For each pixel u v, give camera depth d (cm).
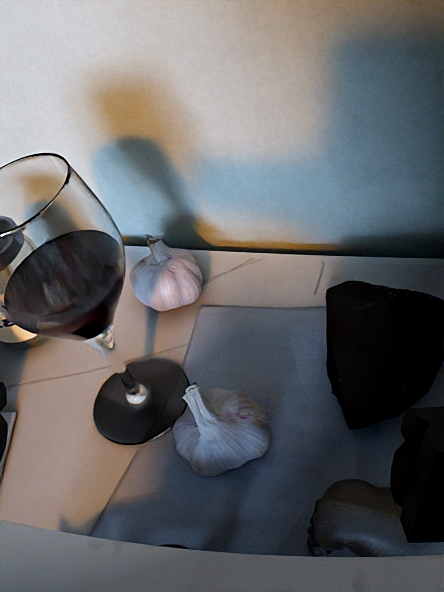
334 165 38.0
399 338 29.3
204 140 44.1
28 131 55.8
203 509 30.2
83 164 54.3
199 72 40.4
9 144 58.8
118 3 40.6
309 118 37.1
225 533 28.2
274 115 38.7
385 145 34.4
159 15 39.3
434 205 34.4
